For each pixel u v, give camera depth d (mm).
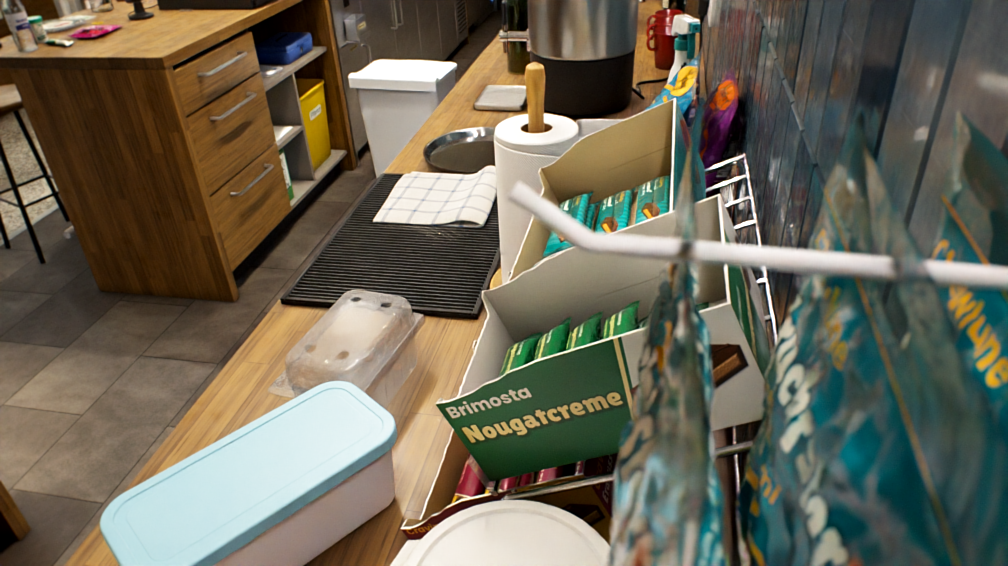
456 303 1035
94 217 2629
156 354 2469
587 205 829
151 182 2492
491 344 613
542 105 913
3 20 4578
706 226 555
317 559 695
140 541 598
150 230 2611
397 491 763
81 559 703
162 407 2239
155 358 2451
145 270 2723
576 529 490
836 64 458
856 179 159
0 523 1794
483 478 673
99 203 2588
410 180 1376
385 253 1164
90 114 2386
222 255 2625
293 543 660
